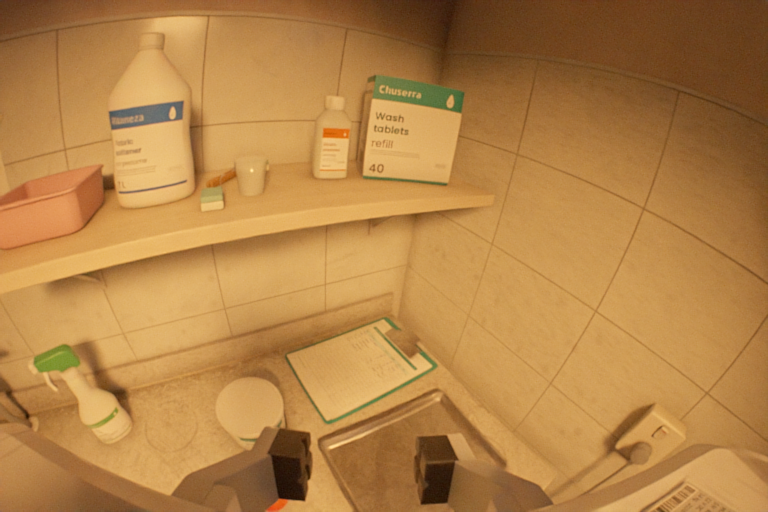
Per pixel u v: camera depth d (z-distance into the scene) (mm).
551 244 496
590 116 381
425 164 484
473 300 679
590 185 414
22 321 250
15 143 167
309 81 454
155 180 266
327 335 775
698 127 251
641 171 340
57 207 169
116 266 374
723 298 264
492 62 492
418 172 488
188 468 376
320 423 549
